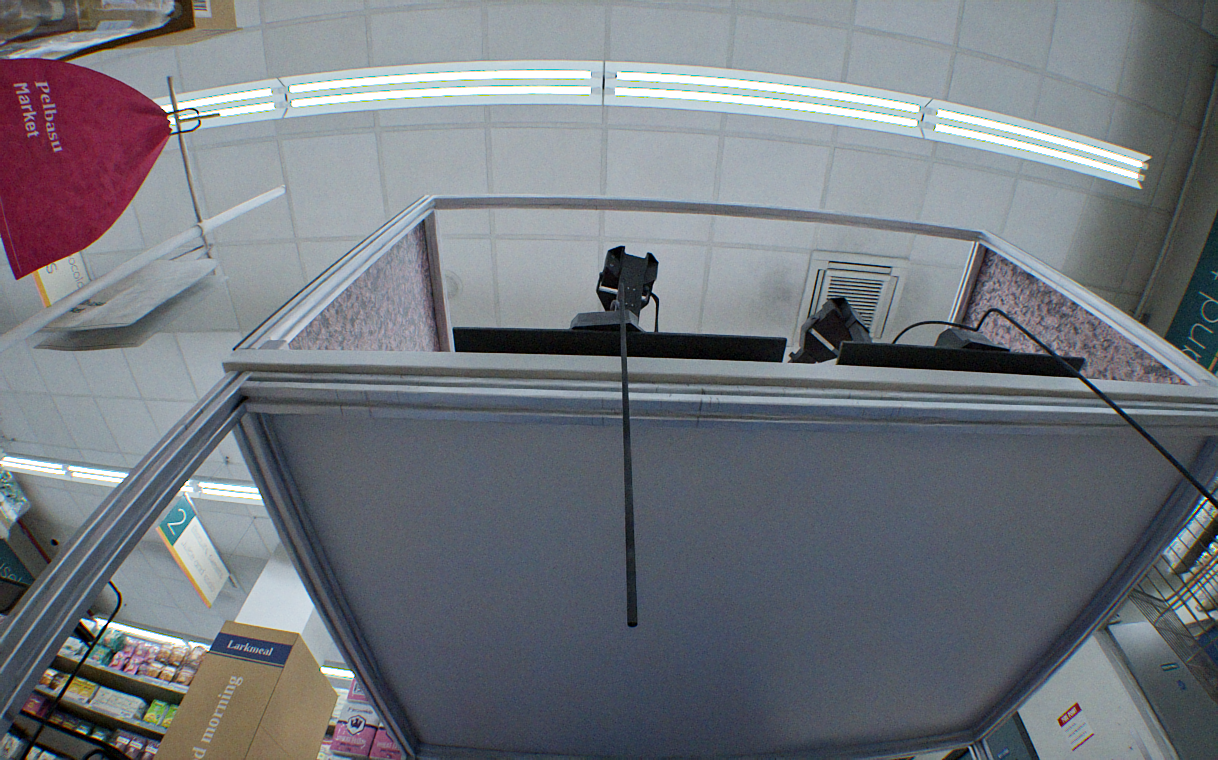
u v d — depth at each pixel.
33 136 0.575
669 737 1.054
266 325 0.645
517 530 0.695
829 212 1.233
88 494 4.231
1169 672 2.796
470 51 2.378
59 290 2.227
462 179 2.734
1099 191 2.567
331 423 0.607
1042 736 3.474
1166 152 2.375
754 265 2.967
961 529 0.692
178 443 0.452
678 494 0.655
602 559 0.723
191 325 3.216
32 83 0.547
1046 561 0.742
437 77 2.160
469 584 0.763
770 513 0.671
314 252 2.953
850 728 1.055
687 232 2.876
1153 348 0.732
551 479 0.645
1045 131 2.166
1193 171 2.306
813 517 0.675
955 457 0.619
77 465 3.550
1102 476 0.639
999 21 2.142
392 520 0.694
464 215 2.843
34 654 0.271
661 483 0.645
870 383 0.563
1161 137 2.327
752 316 3.140
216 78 2.380
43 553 4.701
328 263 2.992
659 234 2.887
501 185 2.752
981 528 0.692
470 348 0.611
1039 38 2.156
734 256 2.942
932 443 0.607
